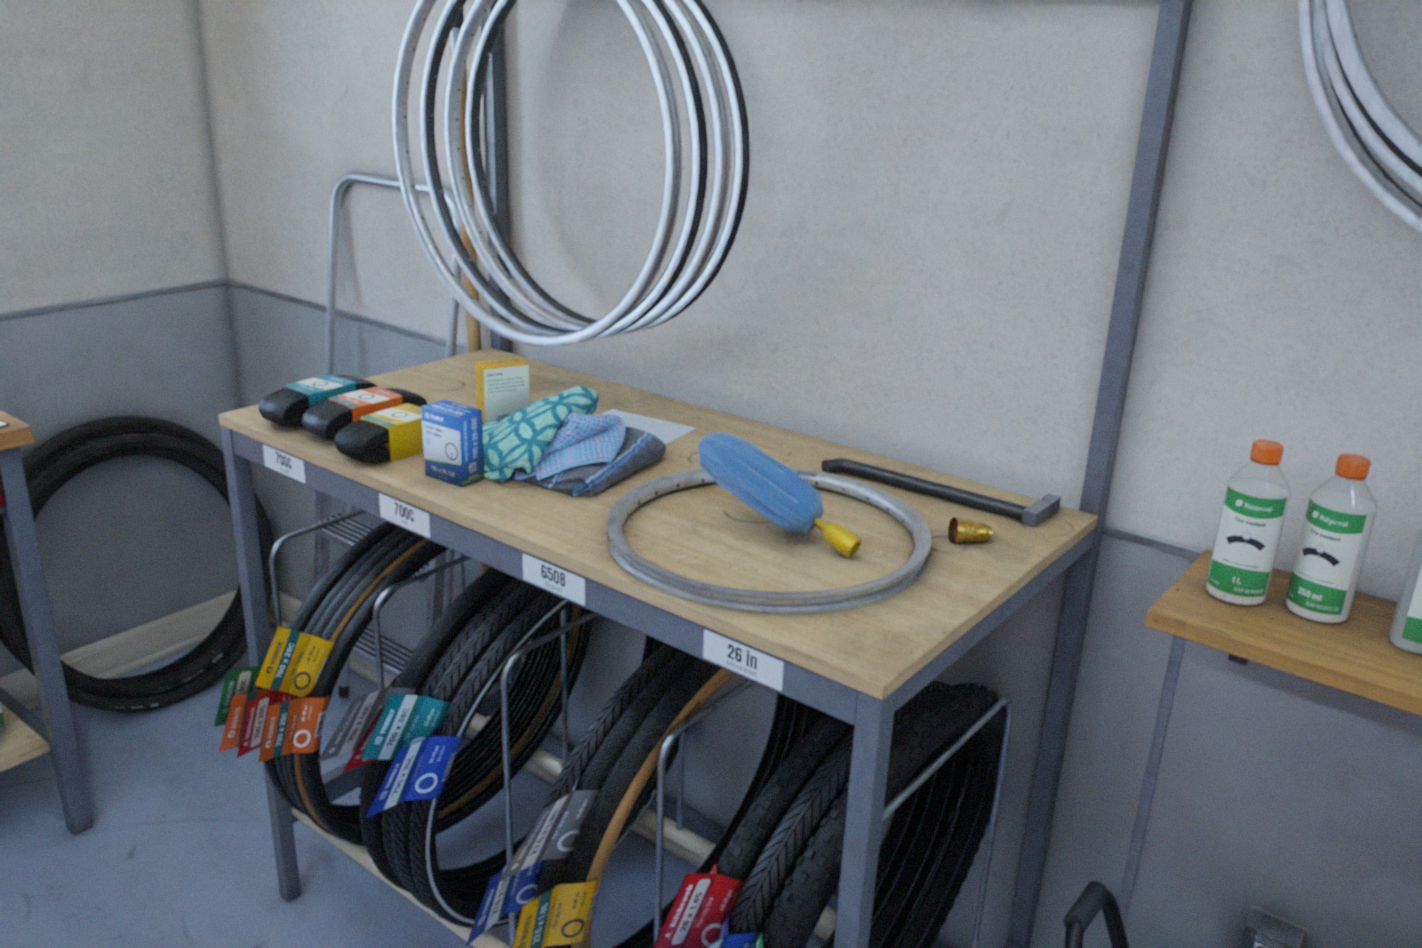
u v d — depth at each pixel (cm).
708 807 234.5
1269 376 146.0
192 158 282.7
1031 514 156.6
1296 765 156.7
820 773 141.7
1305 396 143.9
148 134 272.8
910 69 165.4
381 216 250.7
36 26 248.2
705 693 154.9
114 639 296.9
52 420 271.8
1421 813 148.0
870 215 175.7
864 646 125.2
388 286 255.7
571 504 159.3
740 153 176.0
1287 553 150.3
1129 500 161.9
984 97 159.7
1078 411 163.2
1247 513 136.9
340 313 269.3
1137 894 177.5
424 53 228.5
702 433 188.7
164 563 303.7
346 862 235.9
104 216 269.6
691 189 170.5
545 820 147.4
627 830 217.3
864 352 182.8
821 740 146.6
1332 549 133.9
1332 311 139.5
